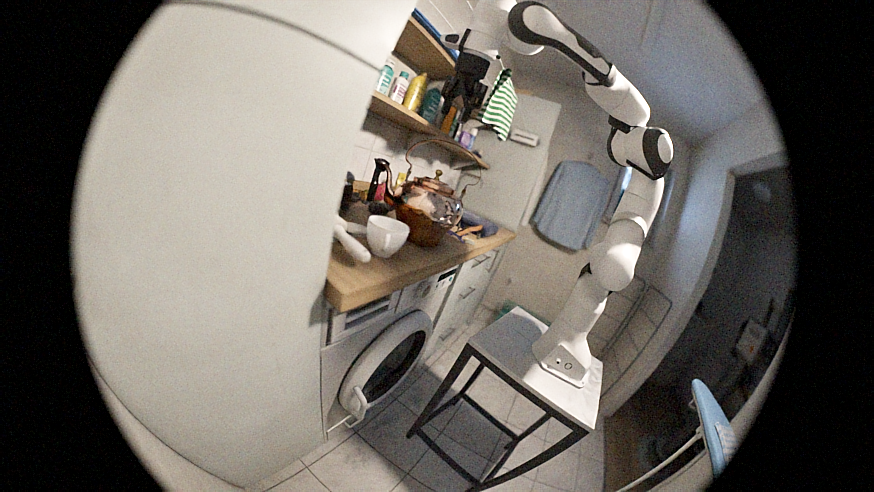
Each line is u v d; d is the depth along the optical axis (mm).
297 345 302
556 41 244
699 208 825
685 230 997
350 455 601
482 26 303
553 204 1724
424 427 860
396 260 461
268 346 248
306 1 94
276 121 155
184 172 96
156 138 57
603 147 1497
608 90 296
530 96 1368
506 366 495
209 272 149
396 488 514
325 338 391
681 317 780
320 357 396
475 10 288
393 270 415
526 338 642
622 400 989
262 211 185
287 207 210
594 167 1493
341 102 202
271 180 180
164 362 92
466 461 712
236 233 167
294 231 231
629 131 350
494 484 464
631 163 379
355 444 661
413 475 595
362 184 978
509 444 786
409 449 721
